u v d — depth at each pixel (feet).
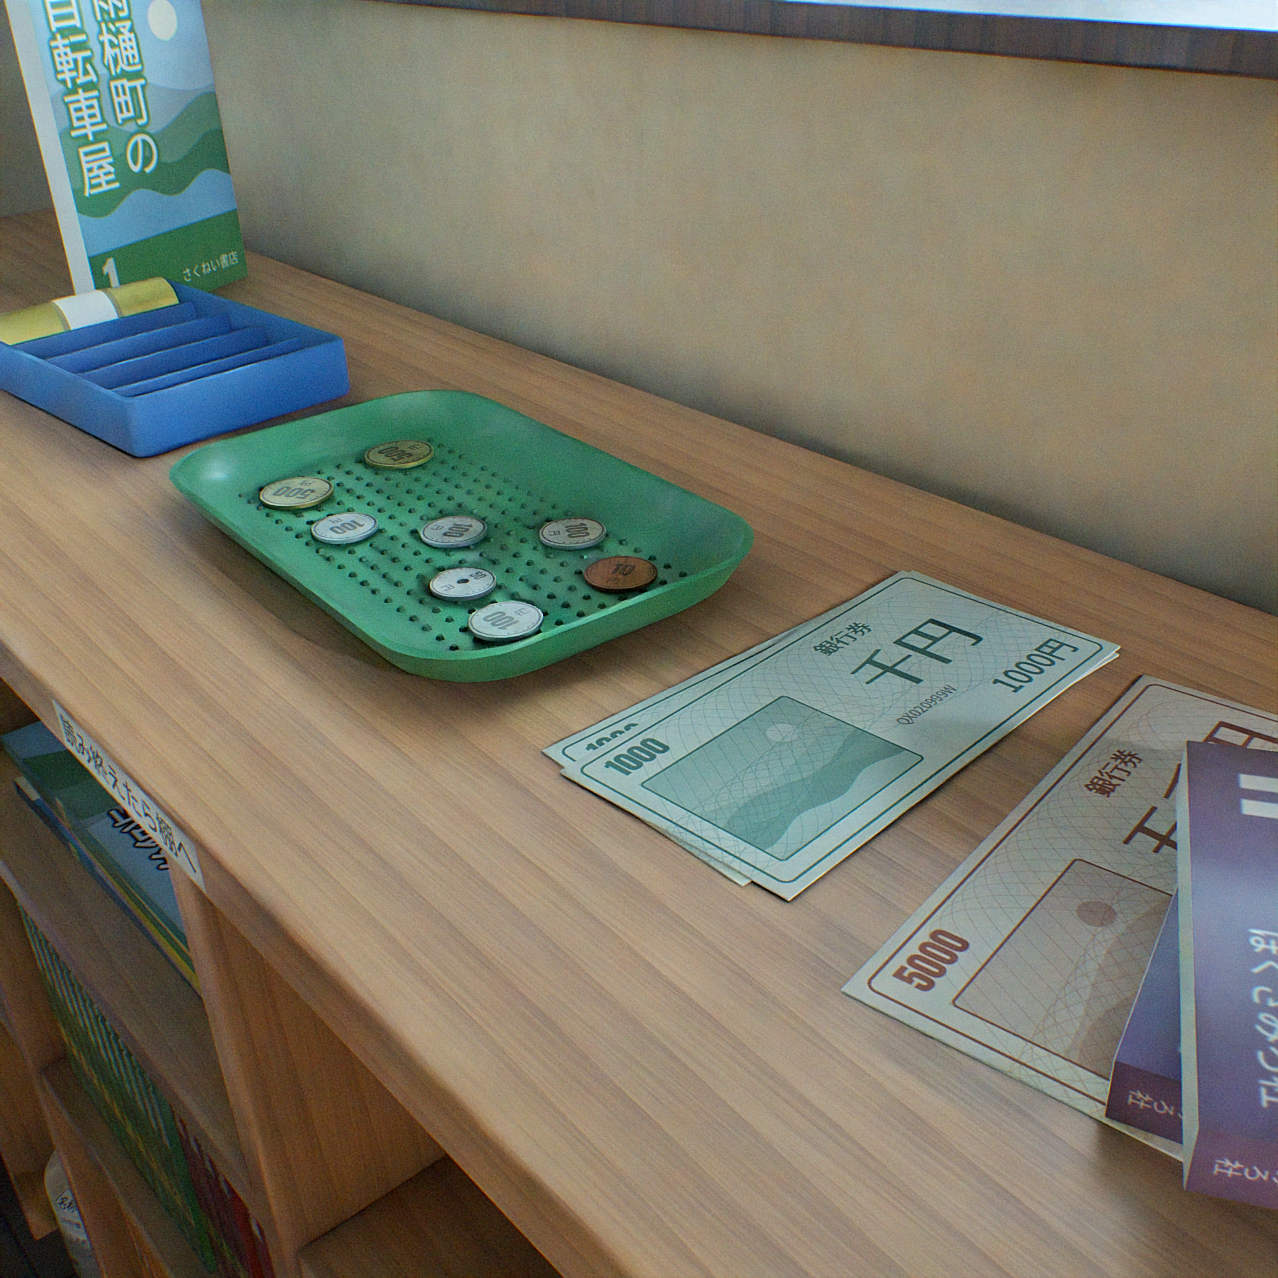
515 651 1.276
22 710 2.530
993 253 1.544
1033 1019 0.926
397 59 2.290
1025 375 1.569
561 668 1.351
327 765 1.222
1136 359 1.456
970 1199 0.809
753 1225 0.800
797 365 1.836
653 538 1.563
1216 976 0.818
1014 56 1.370
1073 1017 0.927
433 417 1.883
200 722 1.291
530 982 0.978
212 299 2.251
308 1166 1.559
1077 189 1.439
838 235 1.705
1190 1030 0.799
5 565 1.600
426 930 1.029
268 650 1.404
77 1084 2.783
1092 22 1.296
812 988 0.962
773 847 1.090
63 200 2.290
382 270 2.564
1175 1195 0.806
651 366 2.068
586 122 1.987
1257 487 1.403
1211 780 0.984
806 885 1.050
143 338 2.147
